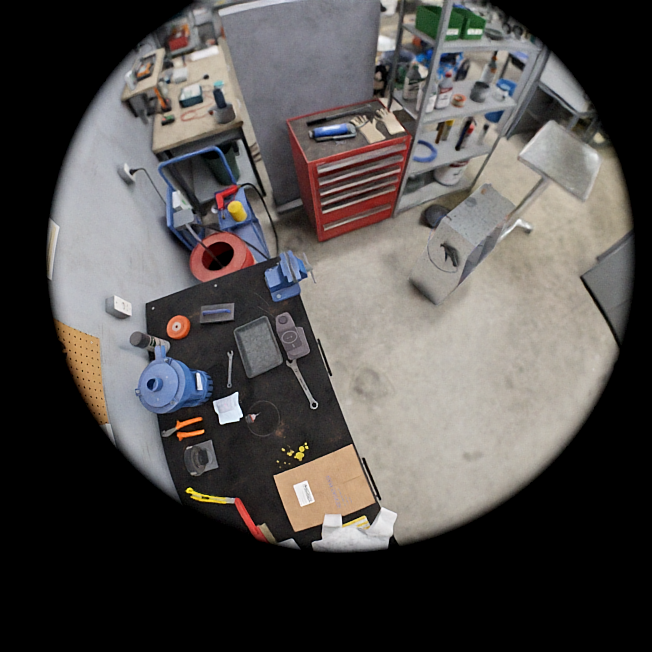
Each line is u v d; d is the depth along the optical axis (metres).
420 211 2.474
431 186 2.497
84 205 0.867
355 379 1.773
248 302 1.111
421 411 1.667
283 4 1.153
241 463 0.822
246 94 1.497
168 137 1.761
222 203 1.711
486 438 1.567
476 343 1.879
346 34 1.406
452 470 1.483
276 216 2.452
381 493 1.433
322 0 1.198
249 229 2.218
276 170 2.090
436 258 1.657
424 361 1.826
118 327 0.877
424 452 1.545
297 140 1.519
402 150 1.624
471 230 1.367
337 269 2.181
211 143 1.935
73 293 0.696
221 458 0.827
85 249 0.819
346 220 1.998
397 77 2.000
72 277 0.712
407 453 1.545
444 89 1.503
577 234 2.353
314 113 1.658
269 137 1.815
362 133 1.562
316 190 1.631
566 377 1.725
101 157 1.056
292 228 2.385
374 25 1.409
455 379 1.761
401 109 2.102
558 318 1.951
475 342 1.883
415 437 1.591
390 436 1.598
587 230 2.379
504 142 3.008
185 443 0.844
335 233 2.149
